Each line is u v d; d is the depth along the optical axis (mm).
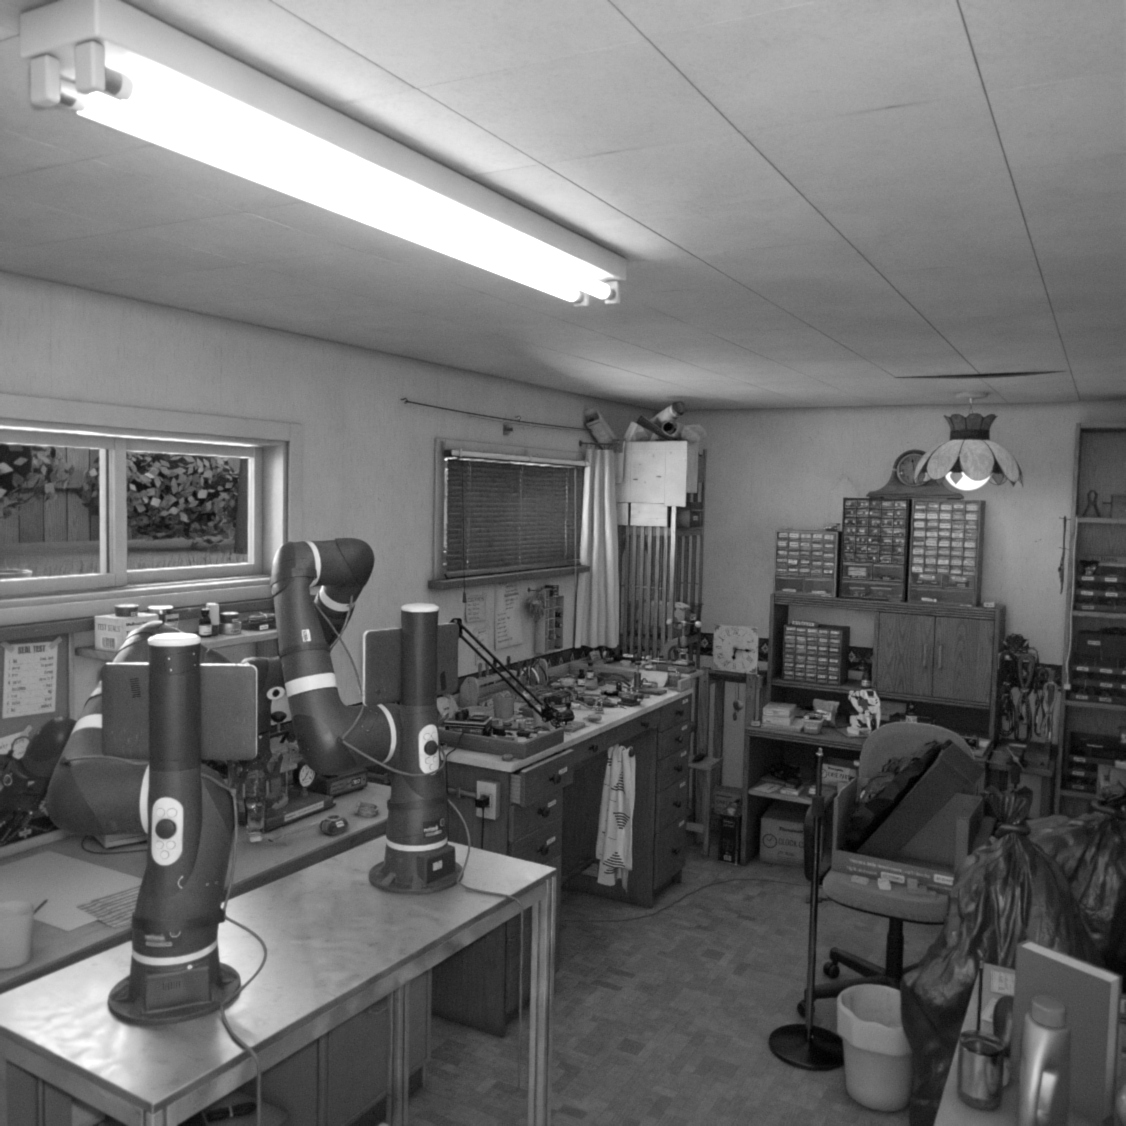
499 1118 2845
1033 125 1285
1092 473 4572
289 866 2400
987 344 3046
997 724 4536
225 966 1773
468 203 1545
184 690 1634
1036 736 4773
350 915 2021
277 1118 2583
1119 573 4430
